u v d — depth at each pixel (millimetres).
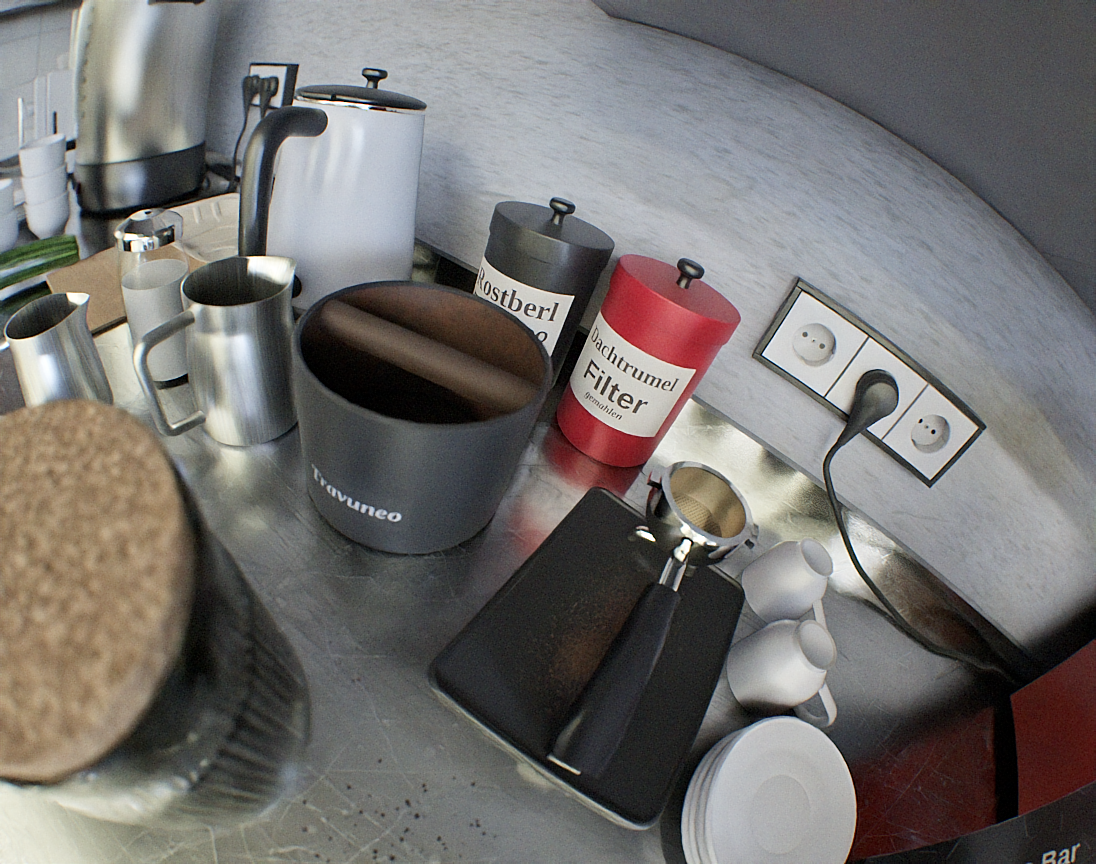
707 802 157
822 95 241
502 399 225
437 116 421
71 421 79
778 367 353
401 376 320
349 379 290
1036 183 115
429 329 298
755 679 228
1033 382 231
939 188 224
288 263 258
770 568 291
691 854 144
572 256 305
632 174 358
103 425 84
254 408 247
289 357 257
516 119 382
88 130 333
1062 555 247
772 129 278
